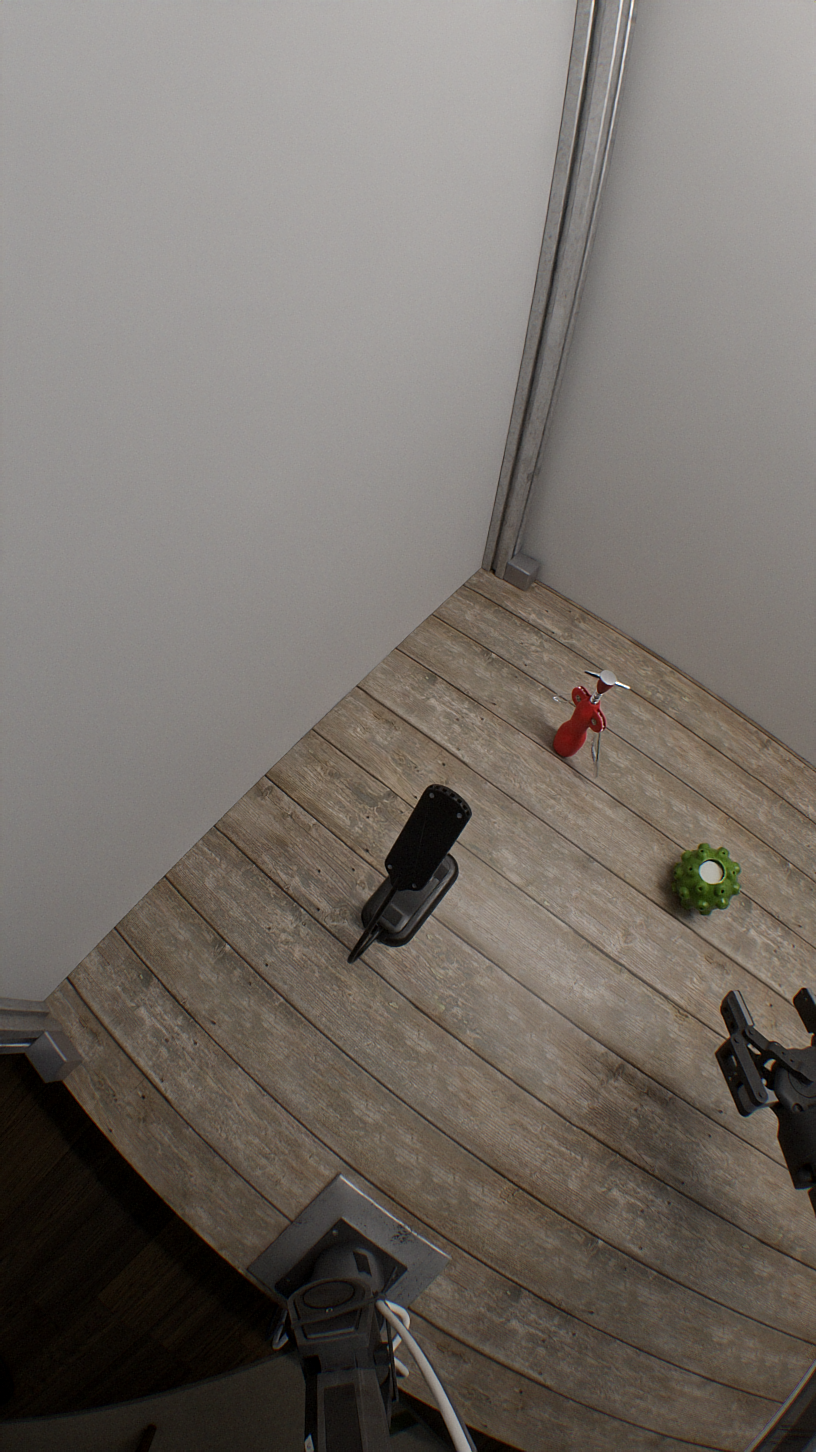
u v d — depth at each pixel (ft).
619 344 1.393
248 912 1.652
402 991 1.533
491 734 2.013
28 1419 1.562
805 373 1.052
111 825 1.305
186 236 0.564
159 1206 2.997
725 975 1.521
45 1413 1.663
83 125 0.339
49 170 0.358
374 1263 1.008
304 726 1.953
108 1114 1.280
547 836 1.802
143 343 0.643
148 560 0.935
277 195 0.608
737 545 1.612
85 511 0.756
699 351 1.235
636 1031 1.446
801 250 0.812
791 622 1.638
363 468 1.304
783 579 1.557
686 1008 1.473
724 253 0.962
